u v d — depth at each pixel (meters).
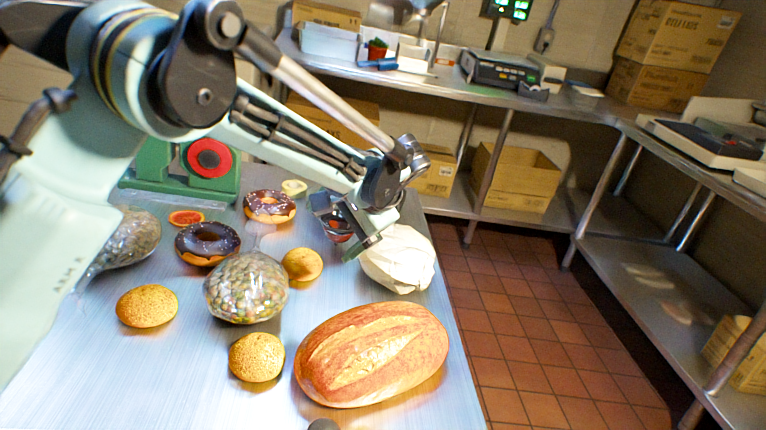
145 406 0.584
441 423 0.644
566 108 2.510
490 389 1.967
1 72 2.233
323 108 0.354
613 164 2.575
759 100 2.390
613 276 2.477
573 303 2.635
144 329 0.682
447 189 2.865
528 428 1.844
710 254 2.767
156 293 0.693
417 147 0.587
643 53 2.764
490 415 1.855
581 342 2.358
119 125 0.308
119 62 0.264
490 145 3.068
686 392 2.218
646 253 2.784
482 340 2.213
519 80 2.628
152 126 0.283
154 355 0.648
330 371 0.607
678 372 1.973
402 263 0.824
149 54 0.265
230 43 0.269
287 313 0.762
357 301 0.822
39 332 0.284
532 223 2.834
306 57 2.329
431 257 0.877
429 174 2.807
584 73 3.108
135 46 0.261
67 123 0.285
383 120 3.170
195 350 0.666
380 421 0.626
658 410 2.082
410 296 0.864
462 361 0.750
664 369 2.321
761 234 2.510
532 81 2.643
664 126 2.248
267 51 0.286
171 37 0.262
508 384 2.013
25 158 0.277
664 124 2.252
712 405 1.819
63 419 0.557
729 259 2.654
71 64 0.287
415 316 0.695
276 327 0.731
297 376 0.632
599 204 3.298
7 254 0.264
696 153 2.030
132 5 0.288
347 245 0.968
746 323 1.952
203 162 0.958
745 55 2.769
